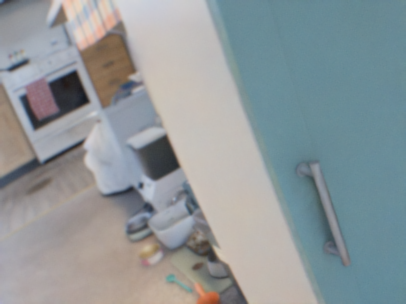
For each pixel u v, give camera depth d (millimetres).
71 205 2203
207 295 1116
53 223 2034
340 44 496
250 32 408
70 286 1400
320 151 514
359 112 542
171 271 1328
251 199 558
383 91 562
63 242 1771
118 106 1765
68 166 3102
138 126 1853
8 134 3180
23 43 3484
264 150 460
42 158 3425
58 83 3797
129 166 1866
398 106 588
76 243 1719
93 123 3701
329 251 542
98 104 3687
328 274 558
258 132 448
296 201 498
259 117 439
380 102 563
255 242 640
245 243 681
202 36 426
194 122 572
